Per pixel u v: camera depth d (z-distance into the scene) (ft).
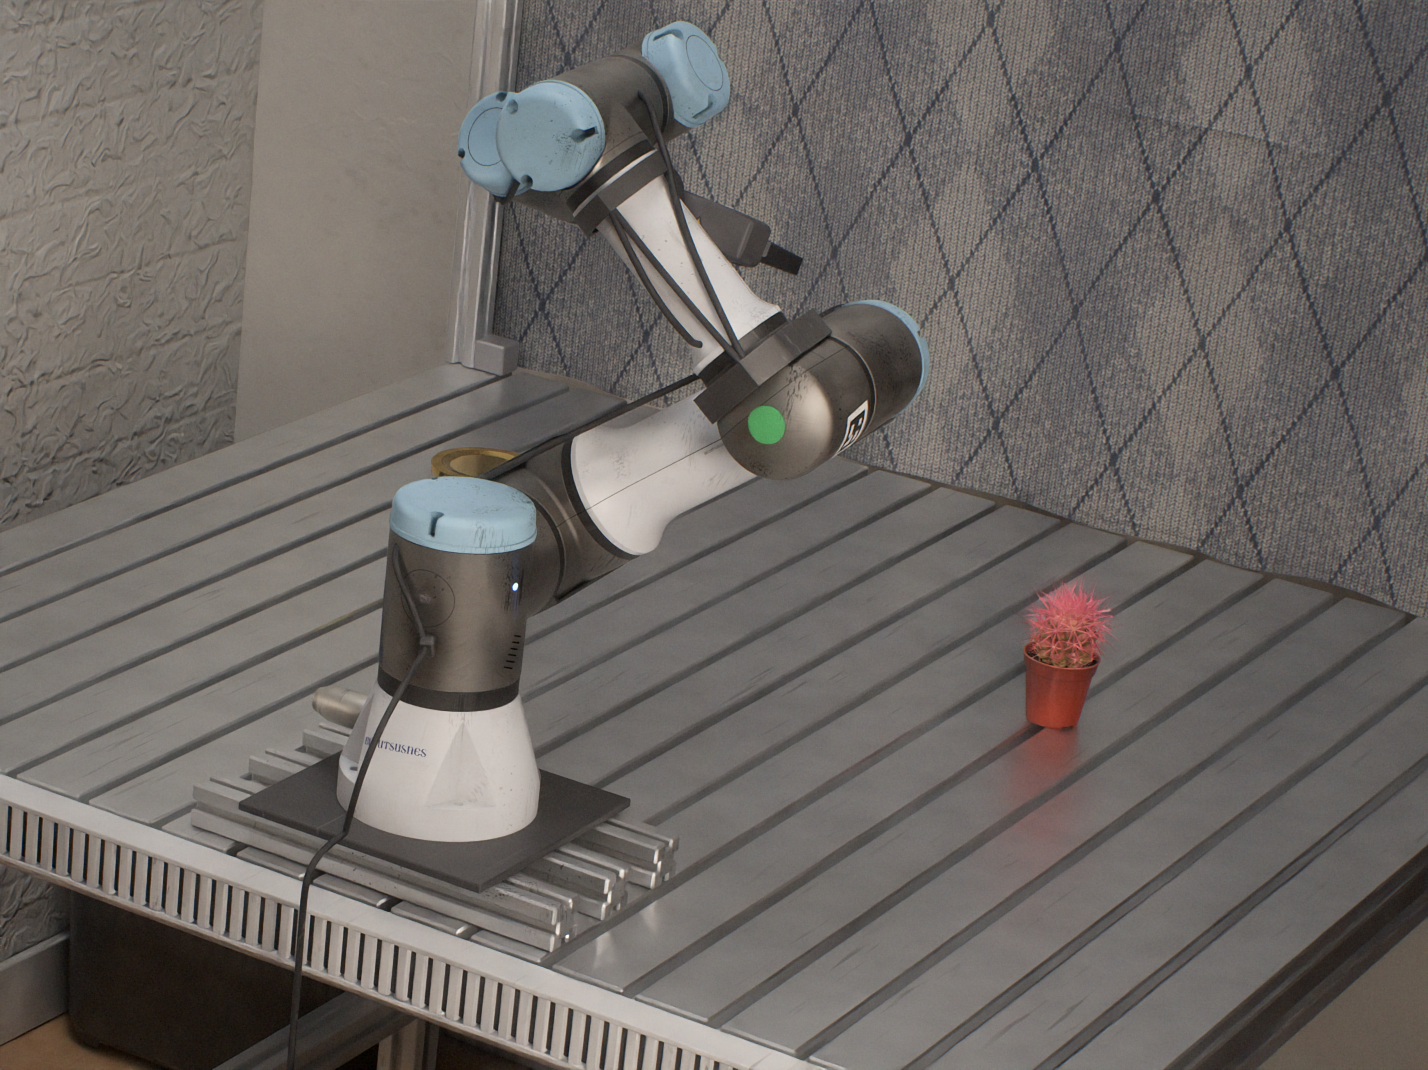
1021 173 10.610
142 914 8.585
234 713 9.039
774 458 7.767
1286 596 10.372
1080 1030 7.925
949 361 10.867
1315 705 9.672
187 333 12.919
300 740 8.929
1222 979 8.201
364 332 12.892
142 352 12.744
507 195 8.191
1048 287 10.669
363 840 8.171
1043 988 8.086
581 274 11.454
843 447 7.851
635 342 11.364
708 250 7.798
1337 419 10.346
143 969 12.877
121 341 12.633
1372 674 9.900
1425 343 10.140
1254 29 10.150
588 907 8.199
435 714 8.159
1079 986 8.110
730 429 7.796
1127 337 10.546
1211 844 8.898
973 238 10.728
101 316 12.508
